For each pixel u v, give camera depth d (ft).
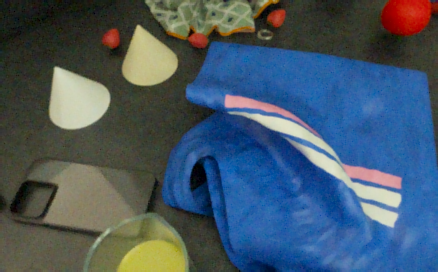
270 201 1.009
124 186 1.101
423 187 1.076
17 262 1.001
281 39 1.542
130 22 1.635
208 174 0.945
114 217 1.042
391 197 1.053
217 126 1.231
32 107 1.342
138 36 1.295
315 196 1.065
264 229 0.978
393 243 1.005
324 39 1.537
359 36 1.546
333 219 1.016
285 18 1.628
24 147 1.234
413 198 1.048
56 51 1.528
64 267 0.991
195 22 1.522
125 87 1.392
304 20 1.617
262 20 1.622
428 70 1.417
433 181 1.099
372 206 1.046
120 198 1.078
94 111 1.286
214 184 0.960
